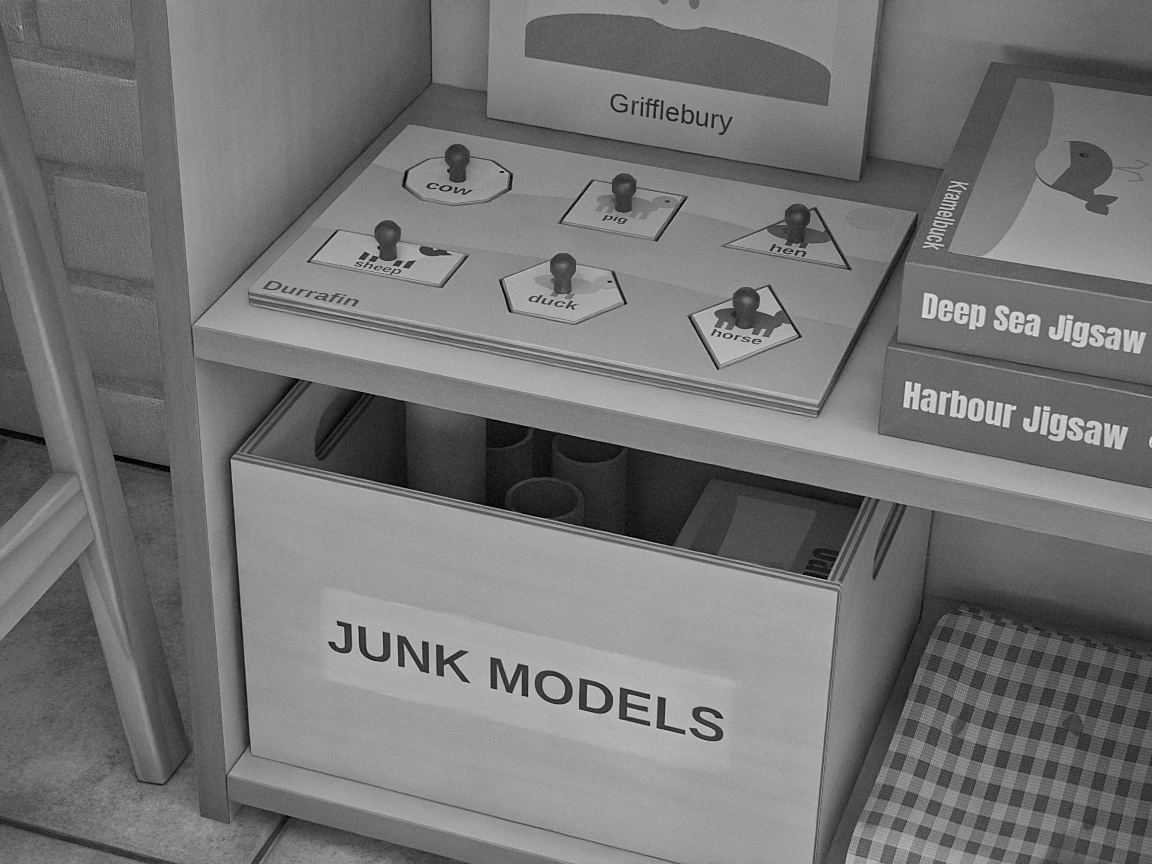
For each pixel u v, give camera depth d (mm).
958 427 1066
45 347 1207
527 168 1275
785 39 1268
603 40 1302
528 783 1255
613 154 1312
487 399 1114
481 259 1191
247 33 1148
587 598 1179
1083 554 1398
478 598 1202
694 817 1228
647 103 1309
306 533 1219
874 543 1200
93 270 1546
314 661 1262
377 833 1283
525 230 1217
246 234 1191
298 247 1198
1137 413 1033
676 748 1208
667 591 1160
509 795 1263
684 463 1419
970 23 1258
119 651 1298
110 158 1497
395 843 1282
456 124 1340
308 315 1158
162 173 1112
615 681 1200
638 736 1213
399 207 1235
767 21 1267
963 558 1428
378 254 1192
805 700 1166
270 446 1237
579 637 1193
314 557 1225
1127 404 1032
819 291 1170
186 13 1085
